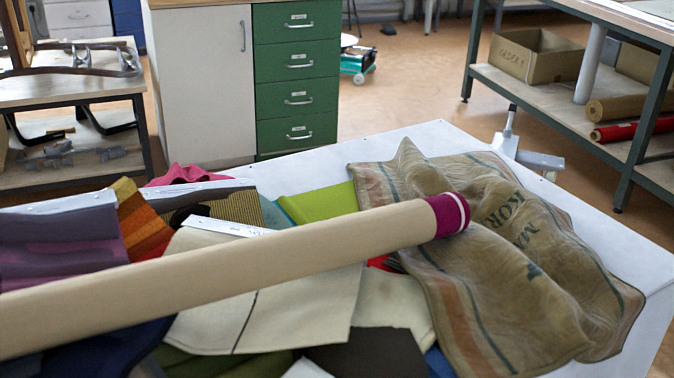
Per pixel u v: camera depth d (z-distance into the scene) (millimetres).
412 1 5550
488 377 950
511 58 3566
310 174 1558
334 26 2797
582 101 3226
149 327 952
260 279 973
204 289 920
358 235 1068
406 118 3651
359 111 3716
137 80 2558
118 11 4221
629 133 2838
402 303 1083
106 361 829
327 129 3075
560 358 978
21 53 2334
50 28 4108
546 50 3820
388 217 1113
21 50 2327
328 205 1413
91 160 2746
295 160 1622
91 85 2492
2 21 2232
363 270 1170
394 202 1409
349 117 3632
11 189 2540
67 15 4107
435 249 1197
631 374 1379
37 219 1032
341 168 1593
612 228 1390
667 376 1930
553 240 1222
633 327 1222
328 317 965
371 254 1097
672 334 2101
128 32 4321
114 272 876
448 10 5741
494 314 1067
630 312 1150
